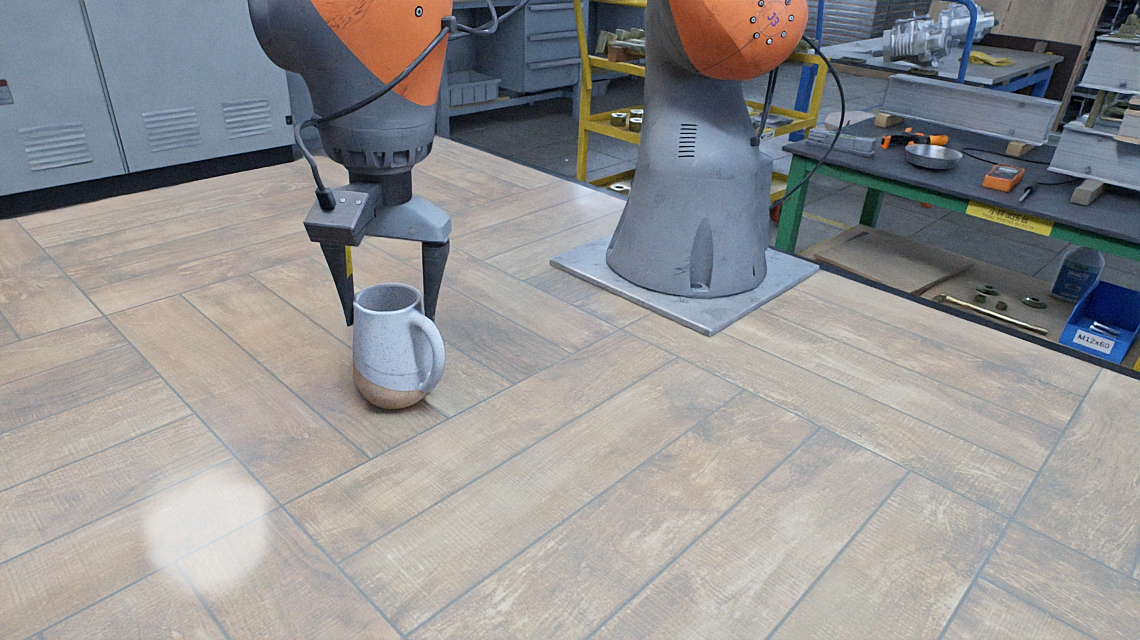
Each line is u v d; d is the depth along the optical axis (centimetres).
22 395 76.7
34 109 287.4
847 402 81.0
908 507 66.7
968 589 58.7
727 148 94.2
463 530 62.3
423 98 60.3
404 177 65.1
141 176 328.2
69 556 58.3
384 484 66.9
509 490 66.8
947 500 67.7
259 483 66.4
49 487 65.0
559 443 73.0
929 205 345.2
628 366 85.9
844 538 63.1
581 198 136.0
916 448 74.3
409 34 55.8
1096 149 187.1
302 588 56.4
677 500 66.4
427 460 70.0
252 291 99.0
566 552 60.6
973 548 62.6
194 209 124.3
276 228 118.3
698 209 96.3
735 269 99.6
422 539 61.2
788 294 104.0
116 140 313.2
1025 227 183.0
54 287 97.9
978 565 60.9
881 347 91.9
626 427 75.6
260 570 57.8
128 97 308.5
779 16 81.3
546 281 104.9
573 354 87.8
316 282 102.0
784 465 71.2
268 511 63.4
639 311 97.9
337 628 53.4
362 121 58.8
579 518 64.0
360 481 67.1
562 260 108.7
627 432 74.9
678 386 82.6
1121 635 55.3
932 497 68.0
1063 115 489.9
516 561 59.5
